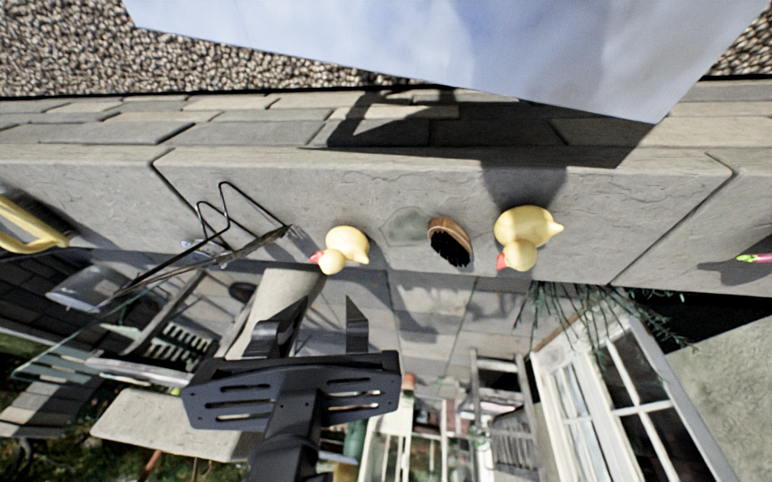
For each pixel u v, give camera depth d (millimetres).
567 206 318
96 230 521
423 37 180
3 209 437
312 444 133
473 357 2311
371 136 441
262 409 164
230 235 471
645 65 176
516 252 290
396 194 340
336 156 335
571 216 329
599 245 364
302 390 161
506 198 321
